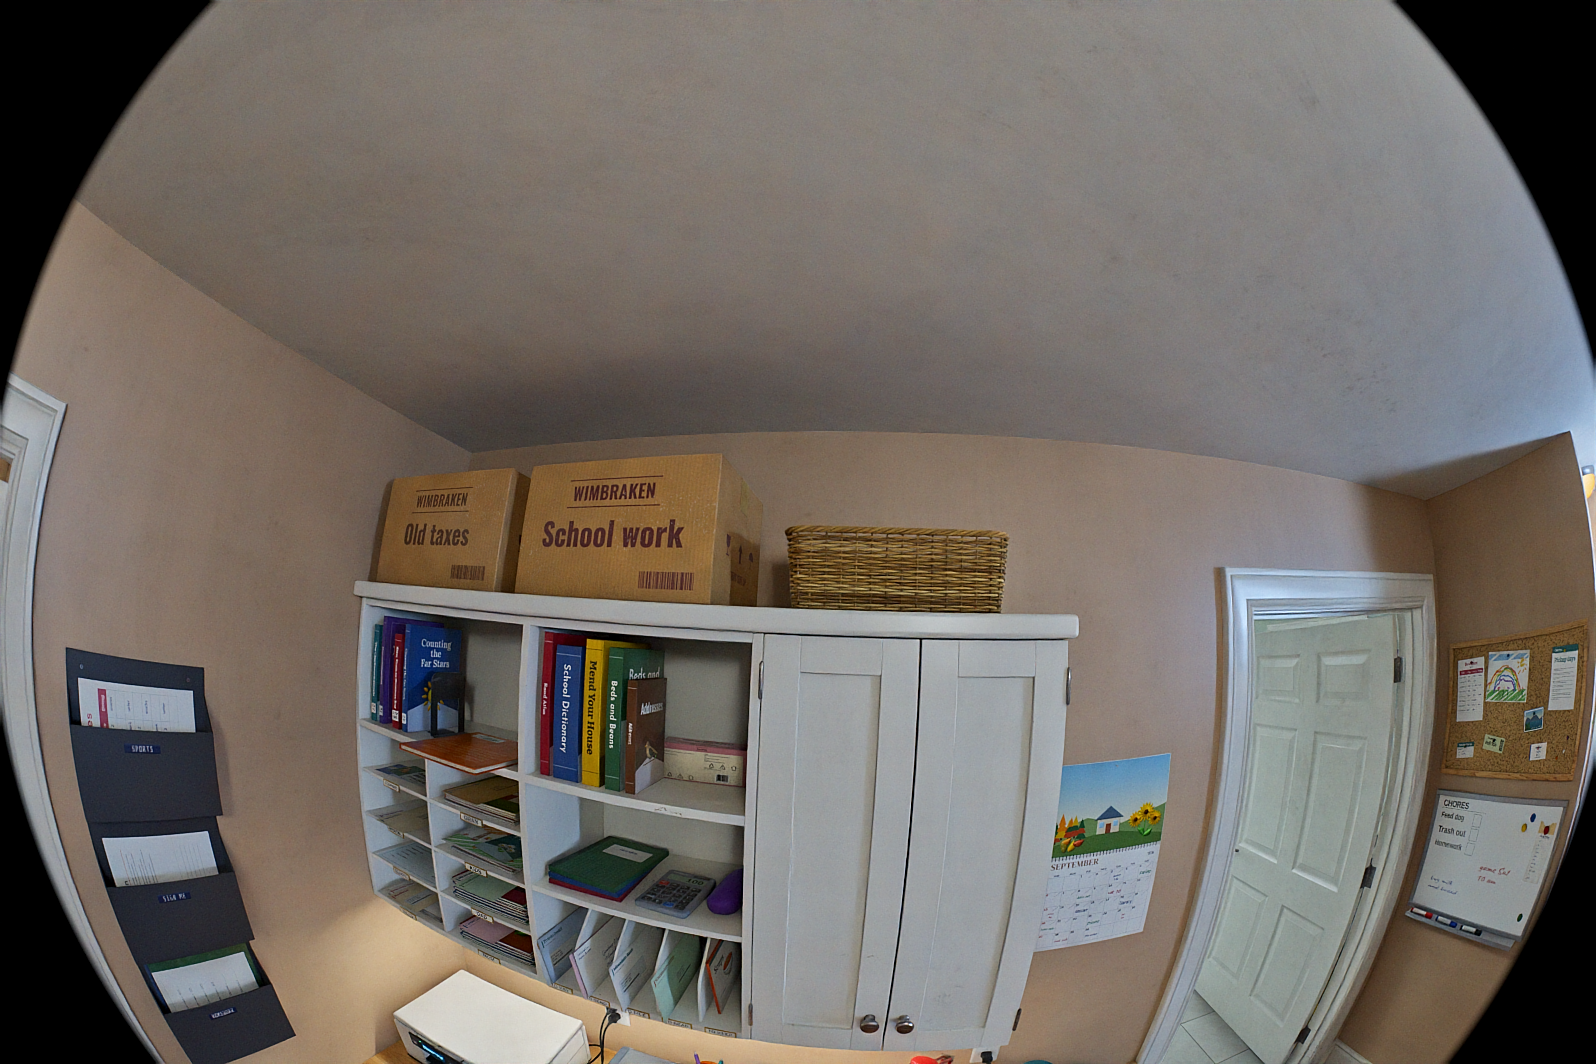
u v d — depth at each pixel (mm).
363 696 817
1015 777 648
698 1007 629
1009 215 447
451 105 262
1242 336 529
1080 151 333
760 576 1048
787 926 638
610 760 738
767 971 623
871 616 679
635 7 212
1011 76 269
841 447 1077
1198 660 890
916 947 606
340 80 160
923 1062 577
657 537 762
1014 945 585
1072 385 790
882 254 544
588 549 779
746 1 220
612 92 302
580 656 775
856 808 669
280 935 405
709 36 254
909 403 934
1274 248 344
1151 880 805
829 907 643
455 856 718
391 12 119
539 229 476
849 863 654
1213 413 772
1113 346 653
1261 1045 736
